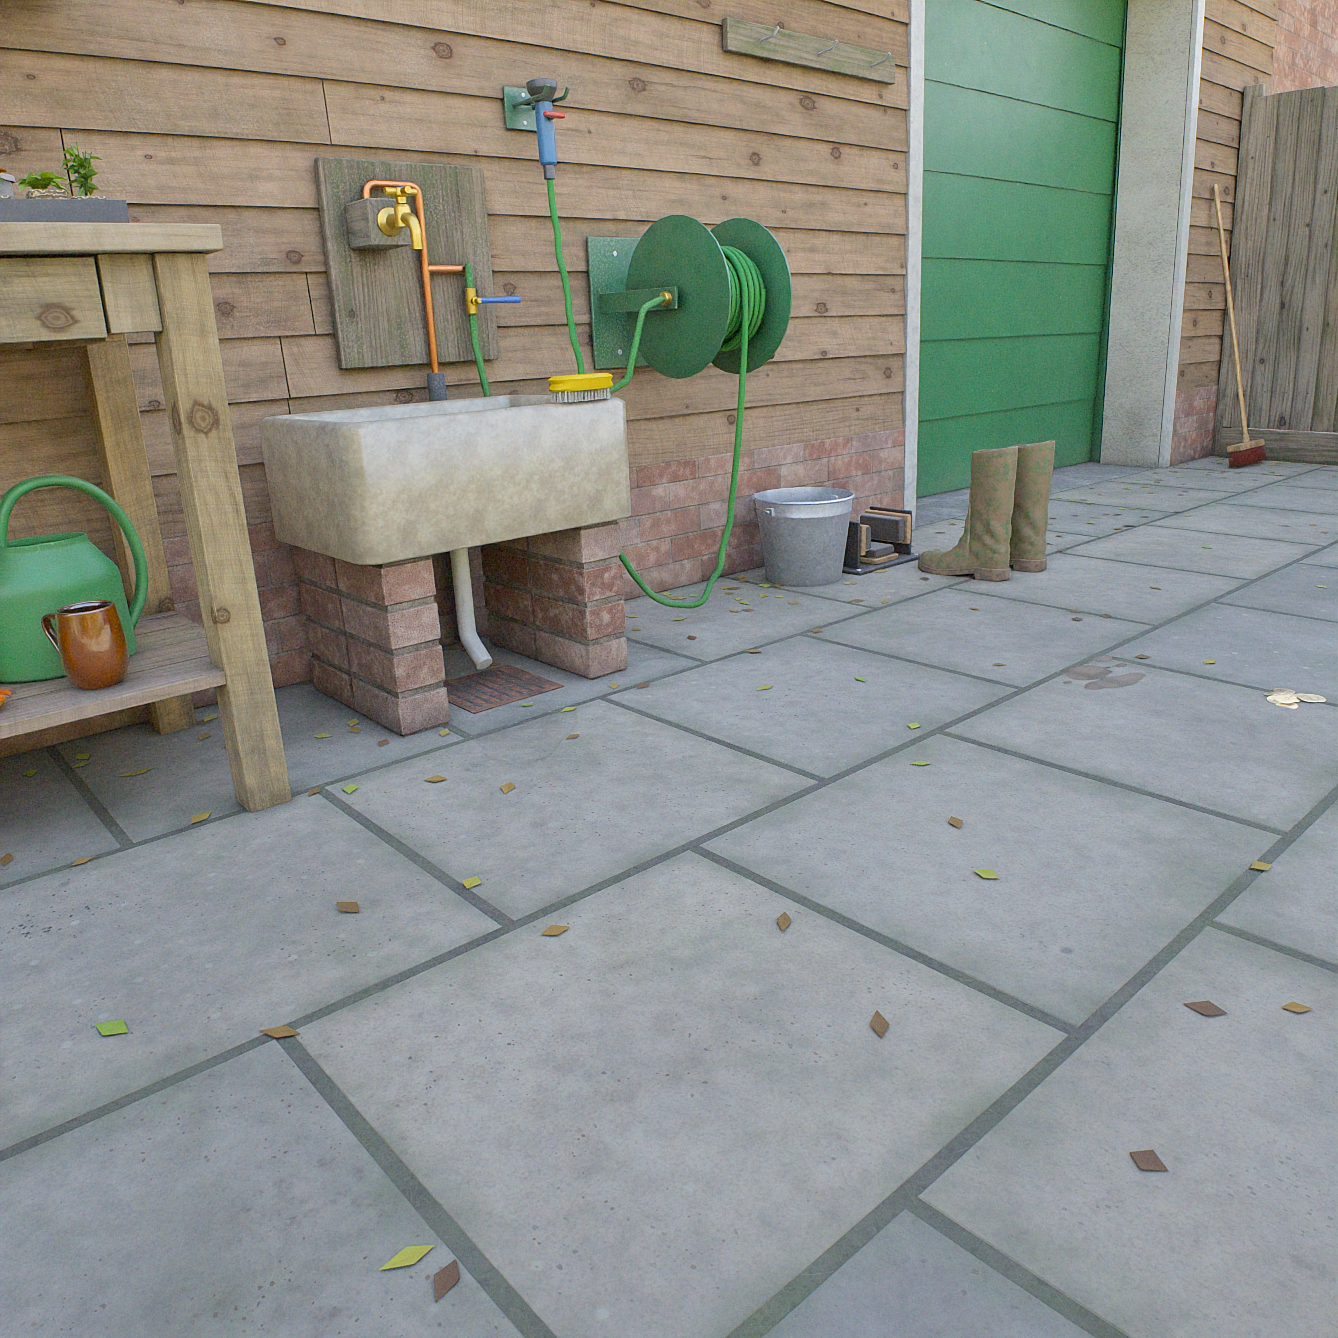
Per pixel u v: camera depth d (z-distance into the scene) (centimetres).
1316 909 124.3
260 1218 86.1
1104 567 300.5
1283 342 488.3
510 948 124.6
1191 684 202.8
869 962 118.8
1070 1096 96.3
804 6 285.7
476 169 227.4
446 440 184.3
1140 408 493.4
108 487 186.3
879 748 178.9
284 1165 91.9
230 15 191.0
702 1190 87.7
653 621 263.2
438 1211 86.6
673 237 236.7
